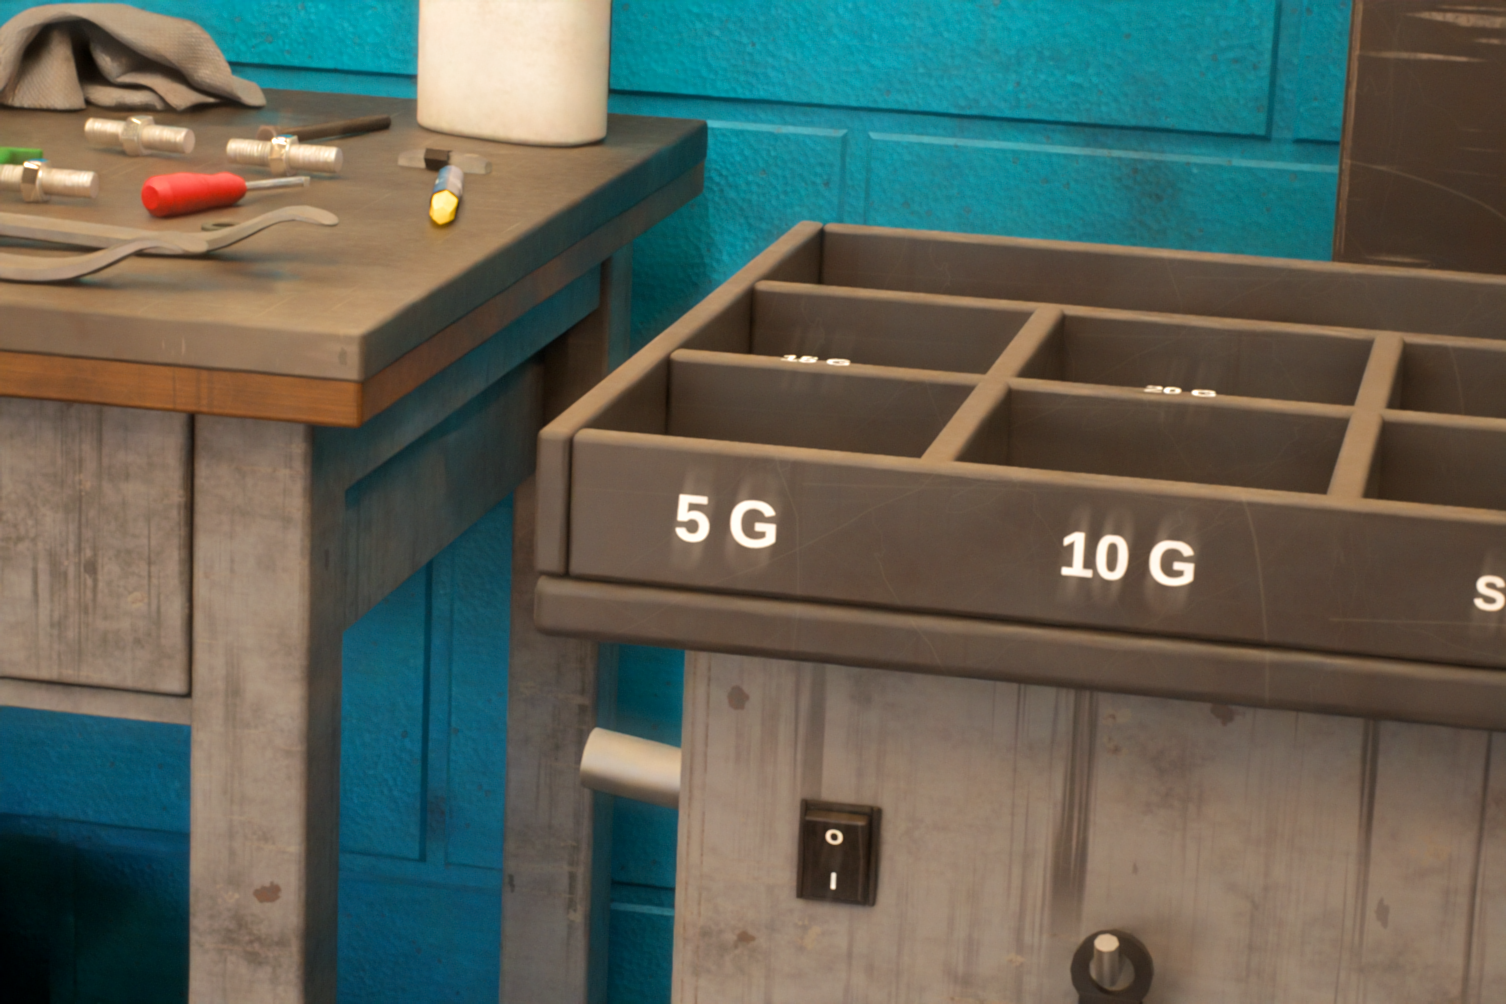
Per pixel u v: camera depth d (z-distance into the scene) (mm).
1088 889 1341
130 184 1798
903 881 1355
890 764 1346
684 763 1366
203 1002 1614
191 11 2150
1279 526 1247
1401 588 1243
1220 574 1255
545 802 2092
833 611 1286
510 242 1700
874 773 1348
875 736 1345
